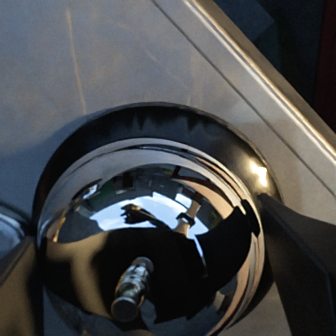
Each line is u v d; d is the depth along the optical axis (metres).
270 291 0.238
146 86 0.225
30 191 0.236
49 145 0.231
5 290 0.167
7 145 0.233
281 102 0.223
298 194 0.229
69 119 0.229
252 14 0.912
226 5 0.911
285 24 0.974
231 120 0.225
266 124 0.225
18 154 0.233
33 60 0.225
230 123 0.225
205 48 0.220
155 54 0.222
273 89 0.222
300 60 1.102
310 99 1.115
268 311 0.240
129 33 0.221
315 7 1.081
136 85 0.225
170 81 0.224
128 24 0.220
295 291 0.174
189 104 0.225
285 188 0.229
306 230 0.168
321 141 0.224
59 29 0.222
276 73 0.244
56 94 0.227
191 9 0.218
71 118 0.229
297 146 0.225
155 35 0.220
